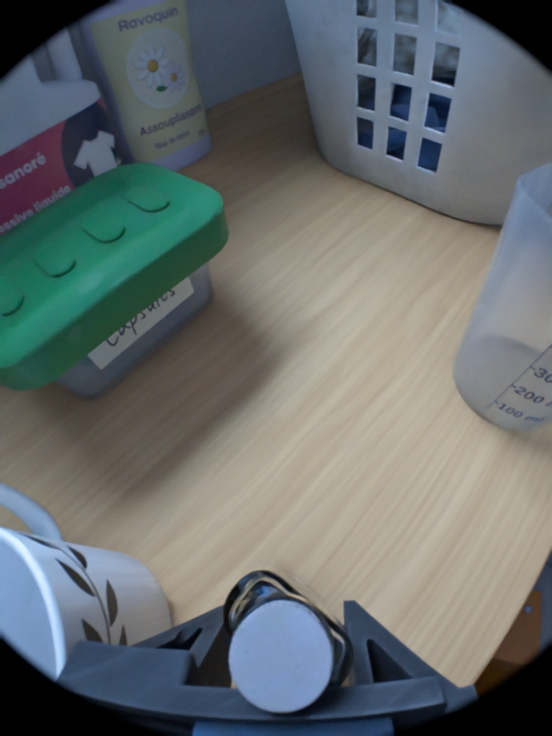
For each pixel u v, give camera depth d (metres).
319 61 0.280
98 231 0.198
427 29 0.201
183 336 0.255
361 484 0.190
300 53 0.297
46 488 0.196
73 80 0.255
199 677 0.074
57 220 0.211
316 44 0.268
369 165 0.335
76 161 0.277
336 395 0.222
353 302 0.265
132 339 0.217
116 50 0.270
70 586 0.096
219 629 0.096
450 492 0.184
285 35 0.524
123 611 0.117
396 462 0.196
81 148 0.275
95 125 0.277
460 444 0.199
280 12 0.487
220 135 0.442
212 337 0.253
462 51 0.198
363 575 0.165
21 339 0.153
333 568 0.168
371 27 0.225
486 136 0.236
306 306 0.265
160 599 0.155
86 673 0.065
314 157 0.393
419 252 0.292
